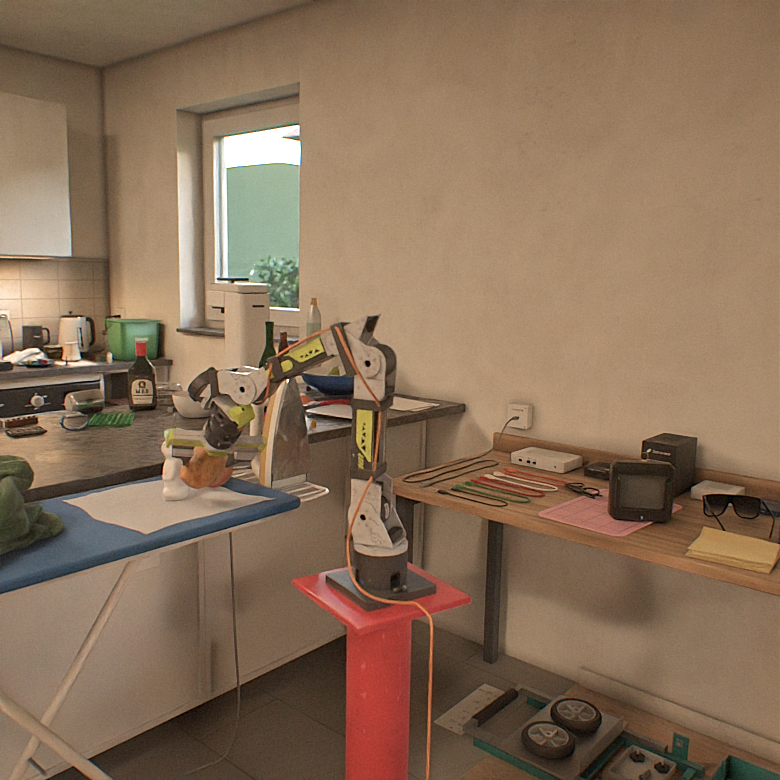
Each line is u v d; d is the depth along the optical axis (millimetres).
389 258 2967
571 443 2528
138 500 1611
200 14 3278
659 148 2244
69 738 1956
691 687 2341
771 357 2100
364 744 1322
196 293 3985
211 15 3288
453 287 2780
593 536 1802
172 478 1589
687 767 2131
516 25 2510
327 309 3219
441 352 2845
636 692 2450
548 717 2303
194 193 3910
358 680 1312
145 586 2077
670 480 1871
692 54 2157
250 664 2397
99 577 1970
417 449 2922
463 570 2879
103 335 4357
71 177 4128
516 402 2652
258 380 1337
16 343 3996
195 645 2227
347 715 1351
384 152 2931
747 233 2109
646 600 2409
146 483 1739
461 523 2863
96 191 4242
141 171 4032
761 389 2125
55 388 3583
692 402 2254
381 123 2926
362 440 1275
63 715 1936
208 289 3964
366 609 1240
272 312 3650
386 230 2963
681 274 2238
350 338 1257
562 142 2443
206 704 2428
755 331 2120
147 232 4051
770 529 1876
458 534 2877
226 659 2321
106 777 1533
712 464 2233
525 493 2148
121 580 1580
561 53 2416
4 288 3920
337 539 2637
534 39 2472
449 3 2671
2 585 1183
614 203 2350
